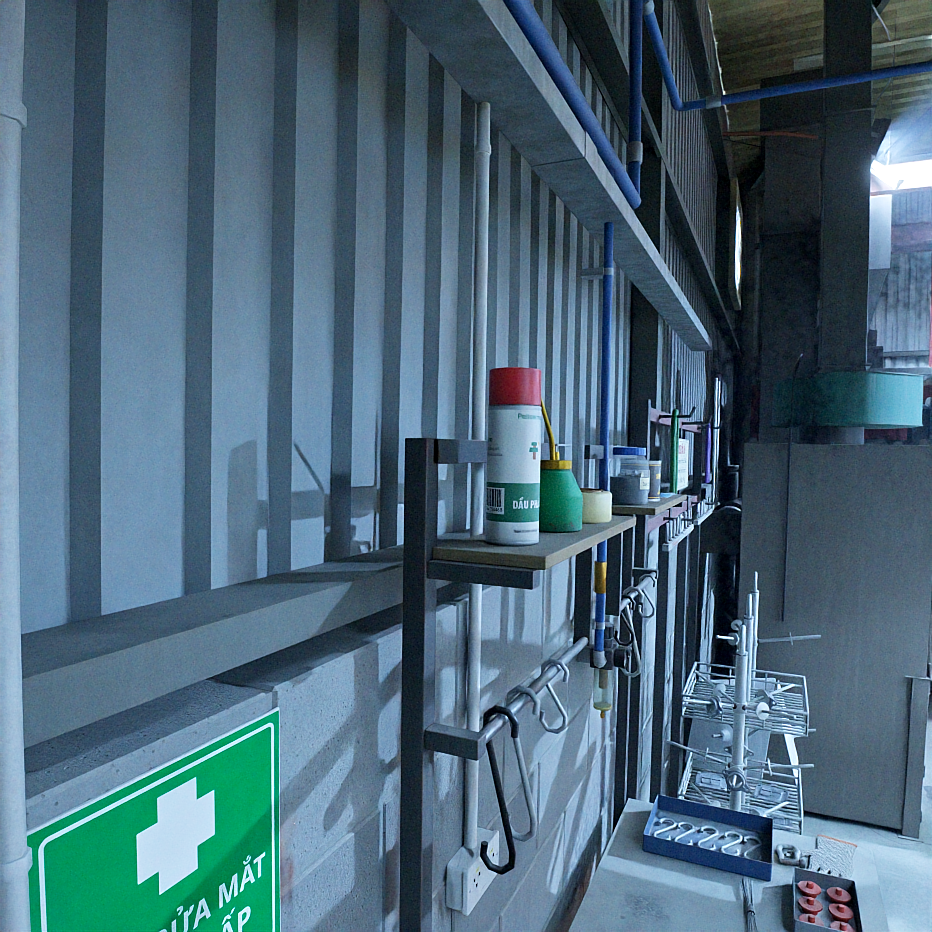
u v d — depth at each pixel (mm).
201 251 677
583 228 1915
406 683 782
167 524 666
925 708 3134
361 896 776
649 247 1747
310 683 682
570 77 1157
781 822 2405
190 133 671
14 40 377
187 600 639
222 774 568
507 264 1402
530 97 969
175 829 523
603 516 1055
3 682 387
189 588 688
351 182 899
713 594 5157
